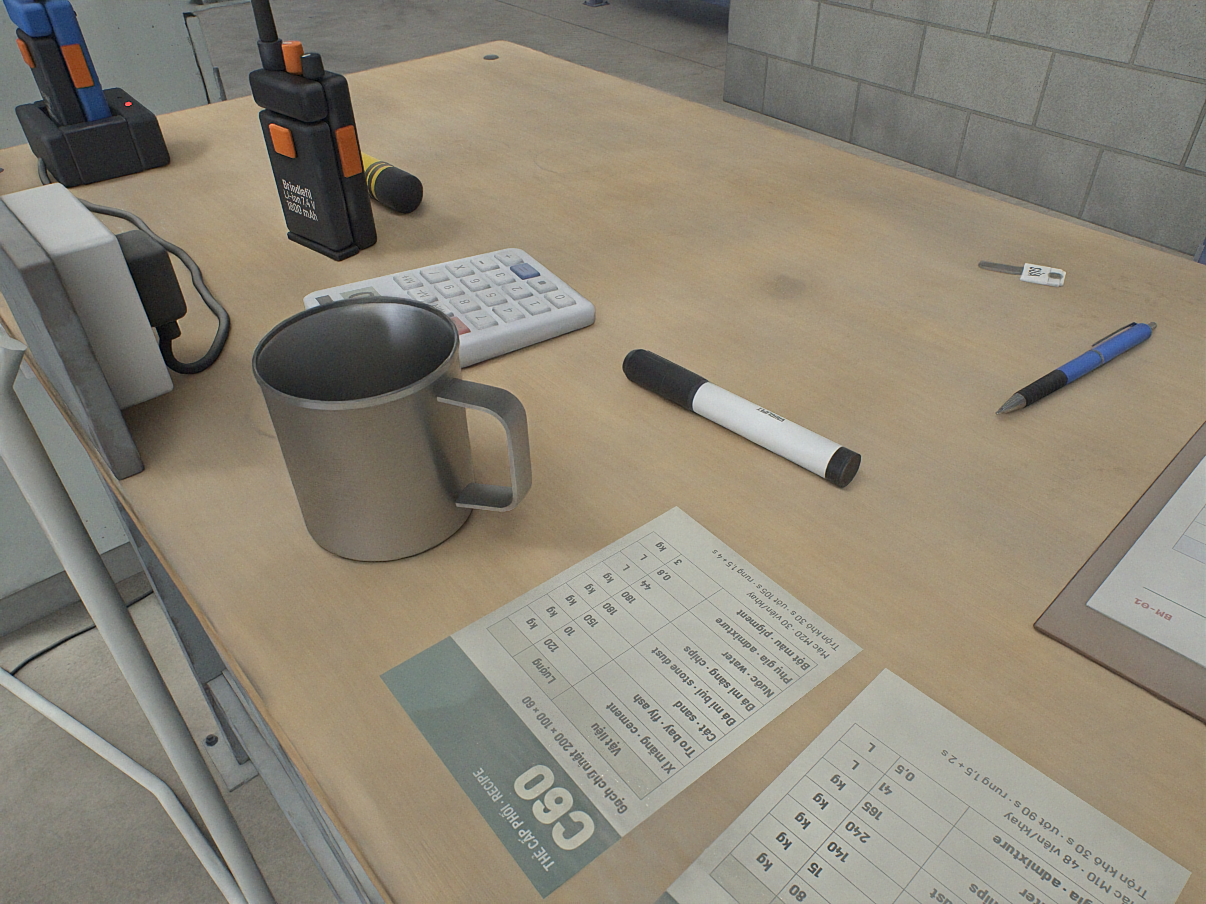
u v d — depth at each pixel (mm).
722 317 538
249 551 388
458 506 381
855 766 302
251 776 1192
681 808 292
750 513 401
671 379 458
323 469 348
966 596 361
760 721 316
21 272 359
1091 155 2417
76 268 396
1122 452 431
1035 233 619
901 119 2819
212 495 417
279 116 566
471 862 279
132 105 733
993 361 495
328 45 4070
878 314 537
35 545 1355
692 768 303
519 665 337
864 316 536
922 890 270
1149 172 2323
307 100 539
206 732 1253
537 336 512
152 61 1159
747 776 300
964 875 273
